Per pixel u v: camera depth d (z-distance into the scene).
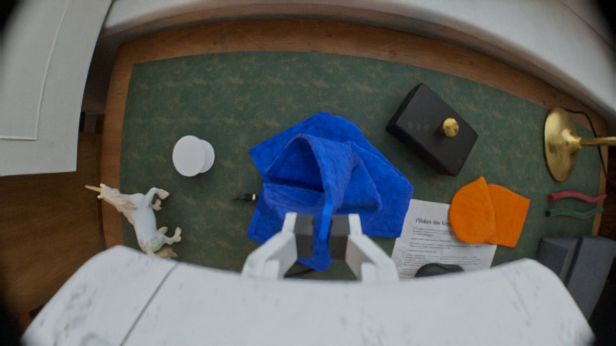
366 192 0.212
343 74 0.265
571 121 0.228
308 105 0.268
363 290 0.056
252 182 0.276
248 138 0.274
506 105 0.253
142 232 0.213
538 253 0.253
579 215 0.236
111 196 0.187
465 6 0.184
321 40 0.265
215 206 0.280
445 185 0.265
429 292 0.052
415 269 0.271
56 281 0.197
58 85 0.153
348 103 0.266
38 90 0.124
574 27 0.166
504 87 0.253
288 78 0.268
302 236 0.093
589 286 0.201
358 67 0.263
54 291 0.187
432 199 0.266
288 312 0.051
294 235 0.092
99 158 0.333
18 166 0.110
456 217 0.256
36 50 0.106
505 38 0.184
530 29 0.177
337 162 0.143
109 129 0.285
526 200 0.254
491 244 0.251
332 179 0.122
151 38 0.275
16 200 0.142
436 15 0.193
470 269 0.267
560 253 0.201
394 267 0.071
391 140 0.266
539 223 0.257
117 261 0.060
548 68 0.191
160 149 0.280
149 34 0.298
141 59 0.277
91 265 0.053
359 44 0.262
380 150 0.267
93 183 0.319
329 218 0.100
